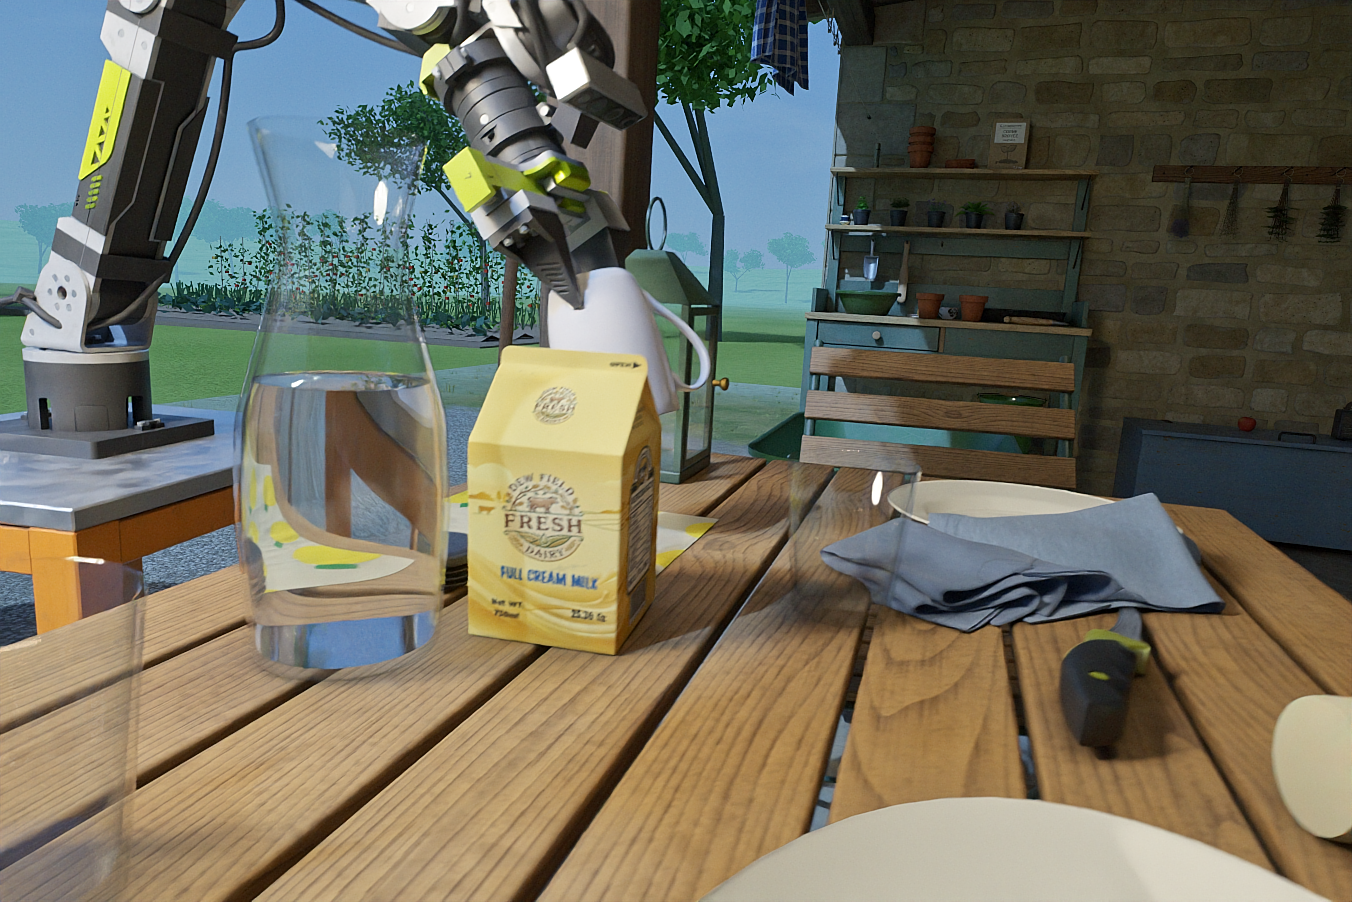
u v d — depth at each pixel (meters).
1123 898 0.232
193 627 0.427
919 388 4.190
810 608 0.501
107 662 0.385
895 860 0.238
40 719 0.334
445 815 0.288
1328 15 3.466
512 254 0.543
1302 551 3.459
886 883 0.231
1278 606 0.552
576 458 0.405
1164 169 3.702
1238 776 0.344
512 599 0.426
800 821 0.296
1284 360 3.700
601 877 0.262
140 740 0.323
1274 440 3.374
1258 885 0.231
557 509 0.412
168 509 0.642
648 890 0.258
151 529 0.627
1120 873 0.239
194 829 0.274
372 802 0.293
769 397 7.798
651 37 1.304
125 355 0.750
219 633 0.428
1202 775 0.341
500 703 0.367
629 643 0.437
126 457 0.715
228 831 0.274
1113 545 0.565
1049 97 3.815
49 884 0.246
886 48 3.989
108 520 0.587
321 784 0.302
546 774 0.316
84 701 0.350
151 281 0.753
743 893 0.217
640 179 1.328
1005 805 0.260
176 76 0.687
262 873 0.259
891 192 4.082
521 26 0.552
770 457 1.781
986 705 0.391
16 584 2.358
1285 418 3.736
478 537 0.424
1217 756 0.367
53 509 0.560
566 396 0.426
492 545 0.423
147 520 0.623
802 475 0.880
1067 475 1.288
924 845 0.245
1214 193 3.680
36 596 0.574
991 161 3.796
